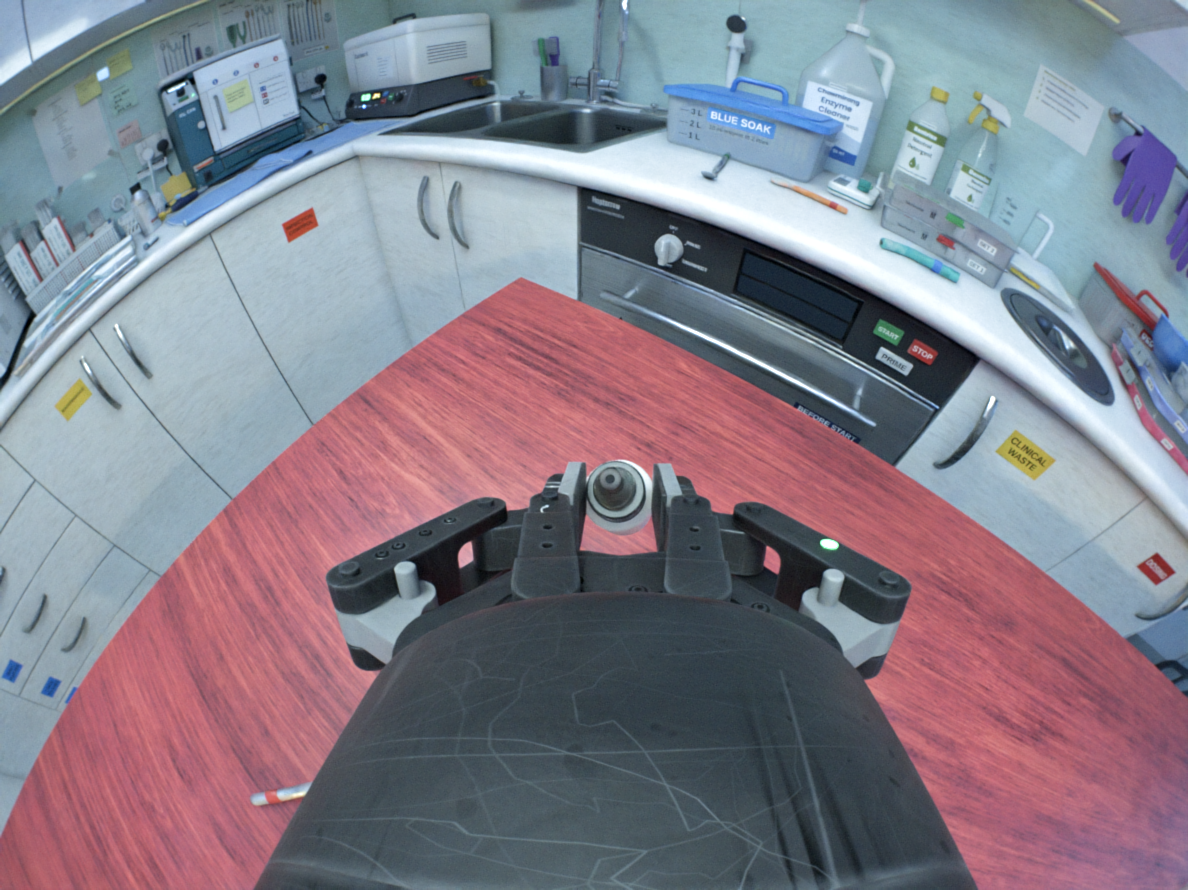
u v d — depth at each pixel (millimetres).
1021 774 195
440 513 342
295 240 776
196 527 826
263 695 234
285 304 841
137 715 187
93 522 523
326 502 340
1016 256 592
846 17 492
